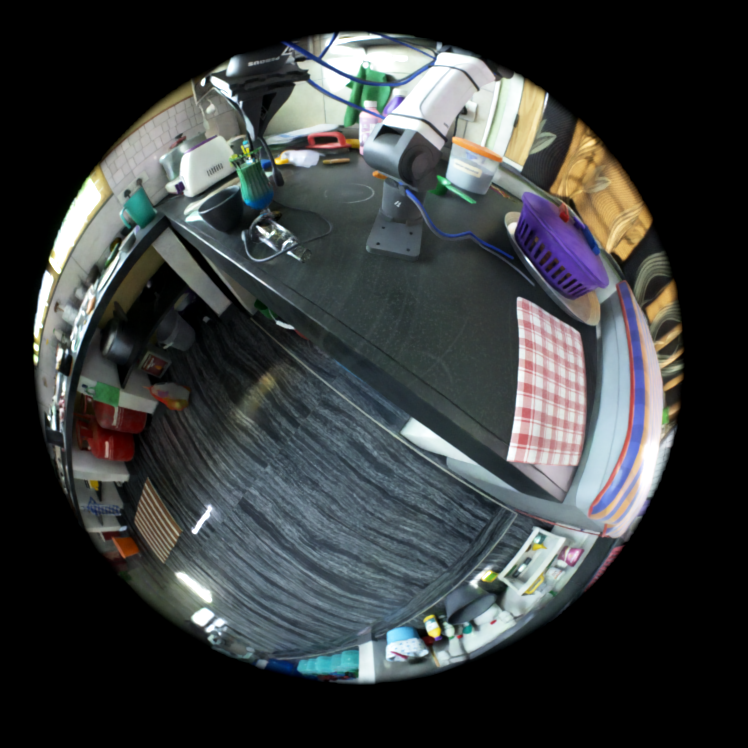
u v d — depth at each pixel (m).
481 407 0.182
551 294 0.220
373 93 0.253
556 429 0.161
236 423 0.950
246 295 0.979
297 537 0.750
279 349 1.086
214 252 0.290
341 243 0.254
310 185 0.328
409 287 0.228
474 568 0.589
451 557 0.678
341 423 0.959
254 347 1.092
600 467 0.122
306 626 0.428
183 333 0.991
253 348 1.090
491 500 0.754
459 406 0.183
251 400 0.993
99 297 0.294
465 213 0.294
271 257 0.227
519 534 0.633
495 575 0.515
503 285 0.234
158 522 0.628
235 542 0.699
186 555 0.569
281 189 0.330
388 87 0.212
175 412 0.952
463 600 0.400
